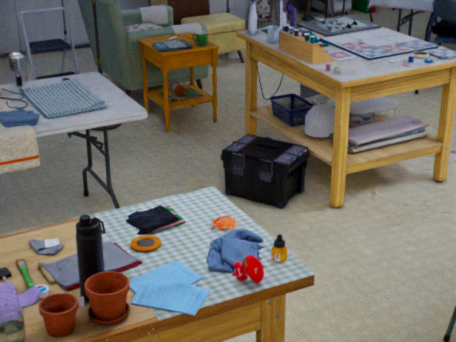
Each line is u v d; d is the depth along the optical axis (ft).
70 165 17.689
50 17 24.997
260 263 8.105
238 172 15.885
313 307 12.747
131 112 13.749
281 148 16.038
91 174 15.697
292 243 14.561
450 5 20.682
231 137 19.122
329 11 29.298
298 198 16.194
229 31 23.903
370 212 15.644
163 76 20.763
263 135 19.228
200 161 17.862
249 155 15.731
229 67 24.083
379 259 14.062
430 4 21.429
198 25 20.773
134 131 19.483
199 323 8.037
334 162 15.442
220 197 9.884
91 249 7.630
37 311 7.734
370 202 16.028
